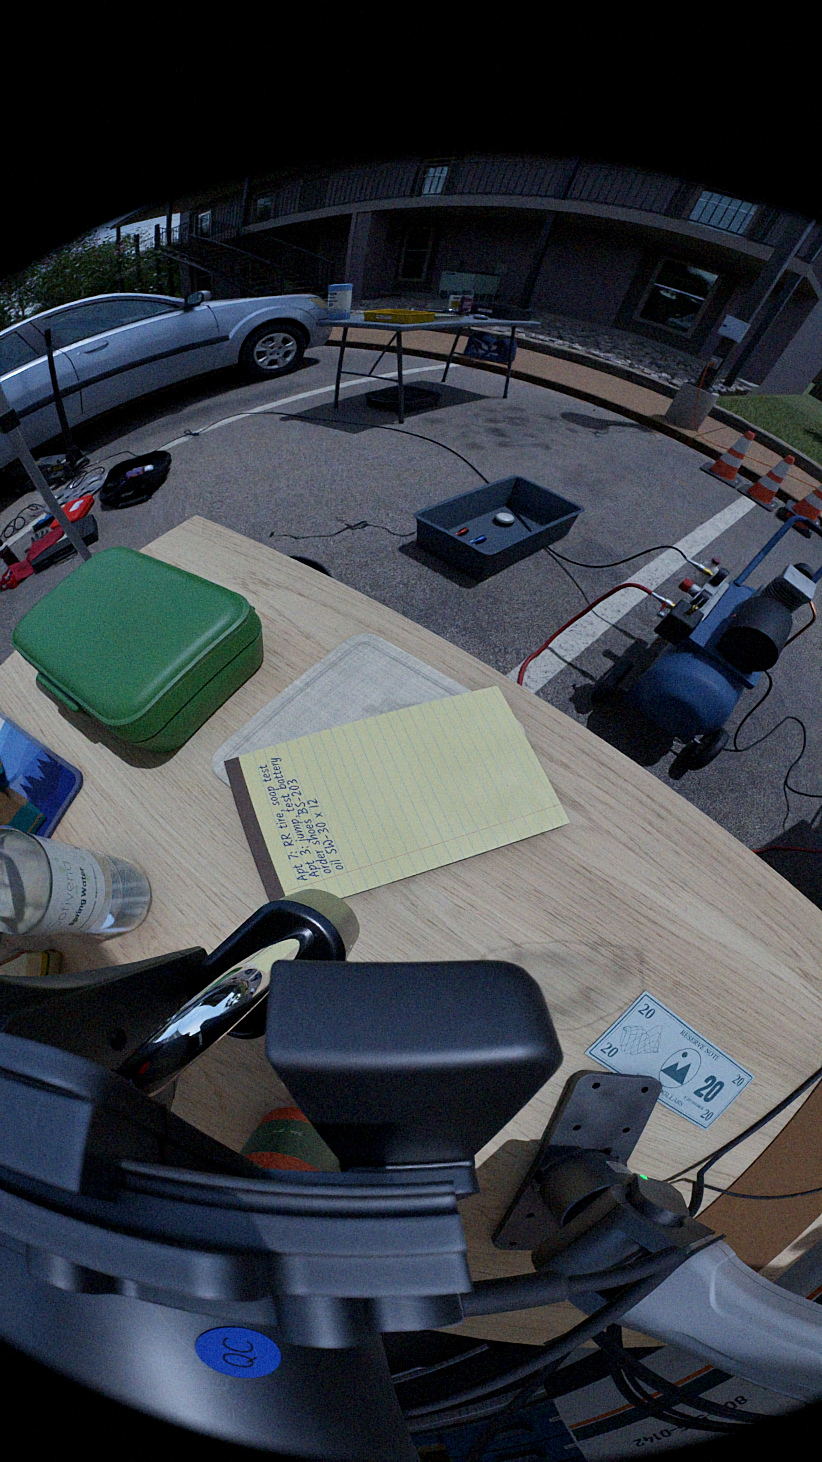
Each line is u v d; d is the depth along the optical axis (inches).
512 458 68.62
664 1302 3.30
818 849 49.00
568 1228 6.06
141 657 9.45
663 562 64.09
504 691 13.74
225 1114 9.28
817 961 12.80
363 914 11.45
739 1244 8.99
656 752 52.96
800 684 61.19
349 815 11.69
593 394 83.54
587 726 52.52
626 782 13.47
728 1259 4.06
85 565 10.02
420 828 11.85
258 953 3.09
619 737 52.75
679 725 43.73
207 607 10.06
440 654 13.82
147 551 13.73
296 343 66.54
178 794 11.55
